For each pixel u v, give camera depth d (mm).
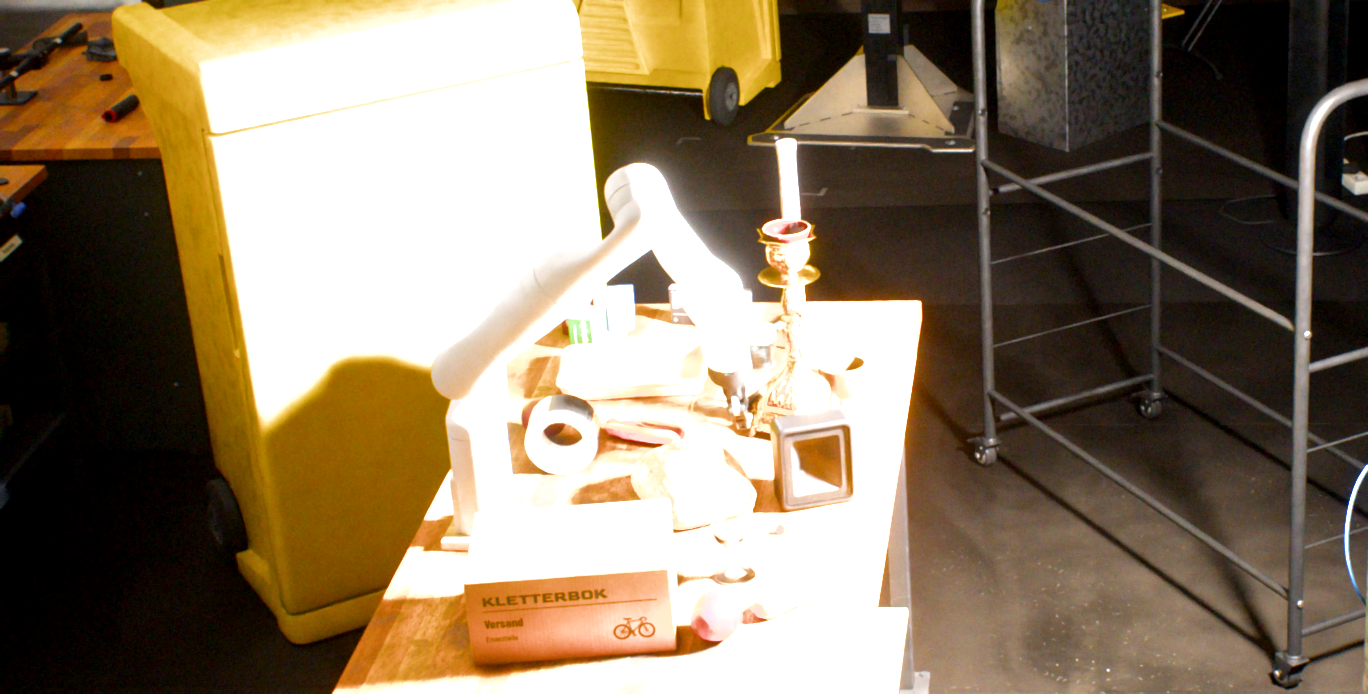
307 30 5037
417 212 5128
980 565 5497
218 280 5145
